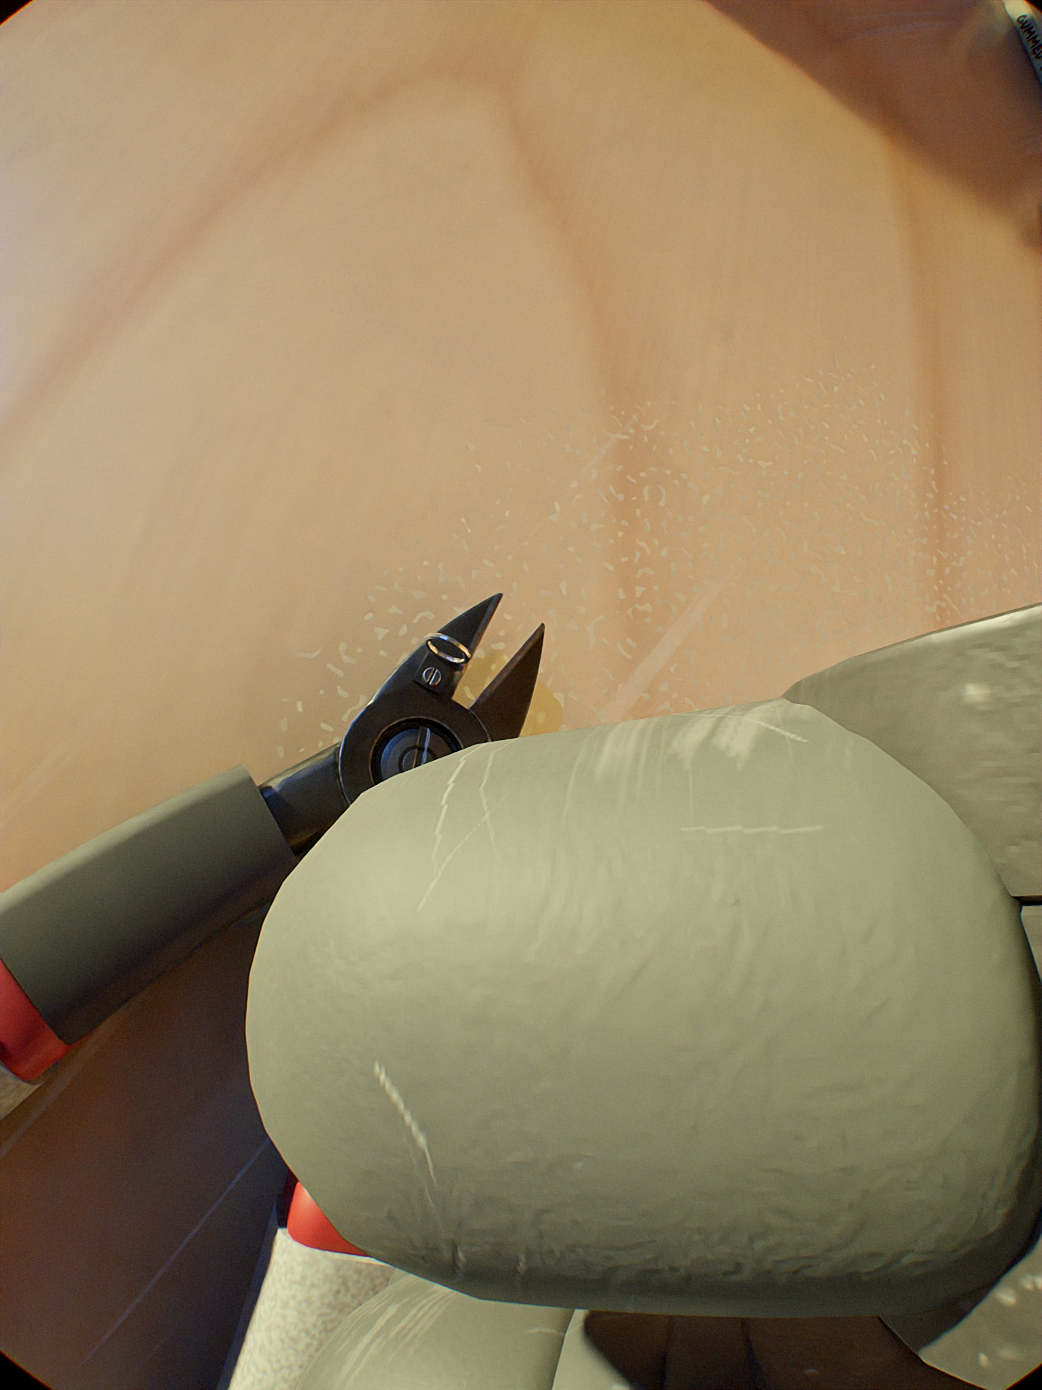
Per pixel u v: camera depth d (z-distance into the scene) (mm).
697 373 96
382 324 82
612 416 90
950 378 114
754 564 91
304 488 75
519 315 89
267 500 73
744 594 90
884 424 106
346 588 74
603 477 87
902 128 132
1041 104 167
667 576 87
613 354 92
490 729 65
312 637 72
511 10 104
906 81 140
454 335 85
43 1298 51
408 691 64
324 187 85
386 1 96
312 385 78
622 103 106
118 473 69
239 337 76
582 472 86
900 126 132
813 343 105
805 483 97
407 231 87
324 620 72
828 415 102
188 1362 53
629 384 92
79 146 76
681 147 107
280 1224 50
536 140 98
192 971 61
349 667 72
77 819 61
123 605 67
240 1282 56
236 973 62
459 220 90
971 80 153
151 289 75
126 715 65
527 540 82
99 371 71
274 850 55
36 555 65
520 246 92
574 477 86
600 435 88
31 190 73
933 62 148
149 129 79
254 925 64
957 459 110
